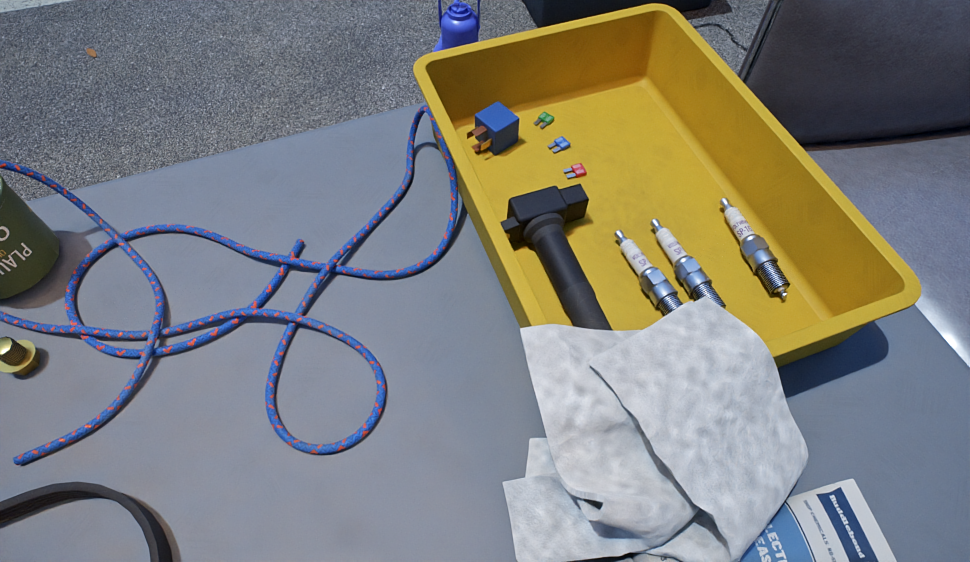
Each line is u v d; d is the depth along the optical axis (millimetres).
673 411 294
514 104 511
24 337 403
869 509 340
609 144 494
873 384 383
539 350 315
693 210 456
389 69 1691
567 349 318
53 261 426
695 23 1807
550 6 1685
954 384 383
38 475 353
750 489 288
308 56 1724
